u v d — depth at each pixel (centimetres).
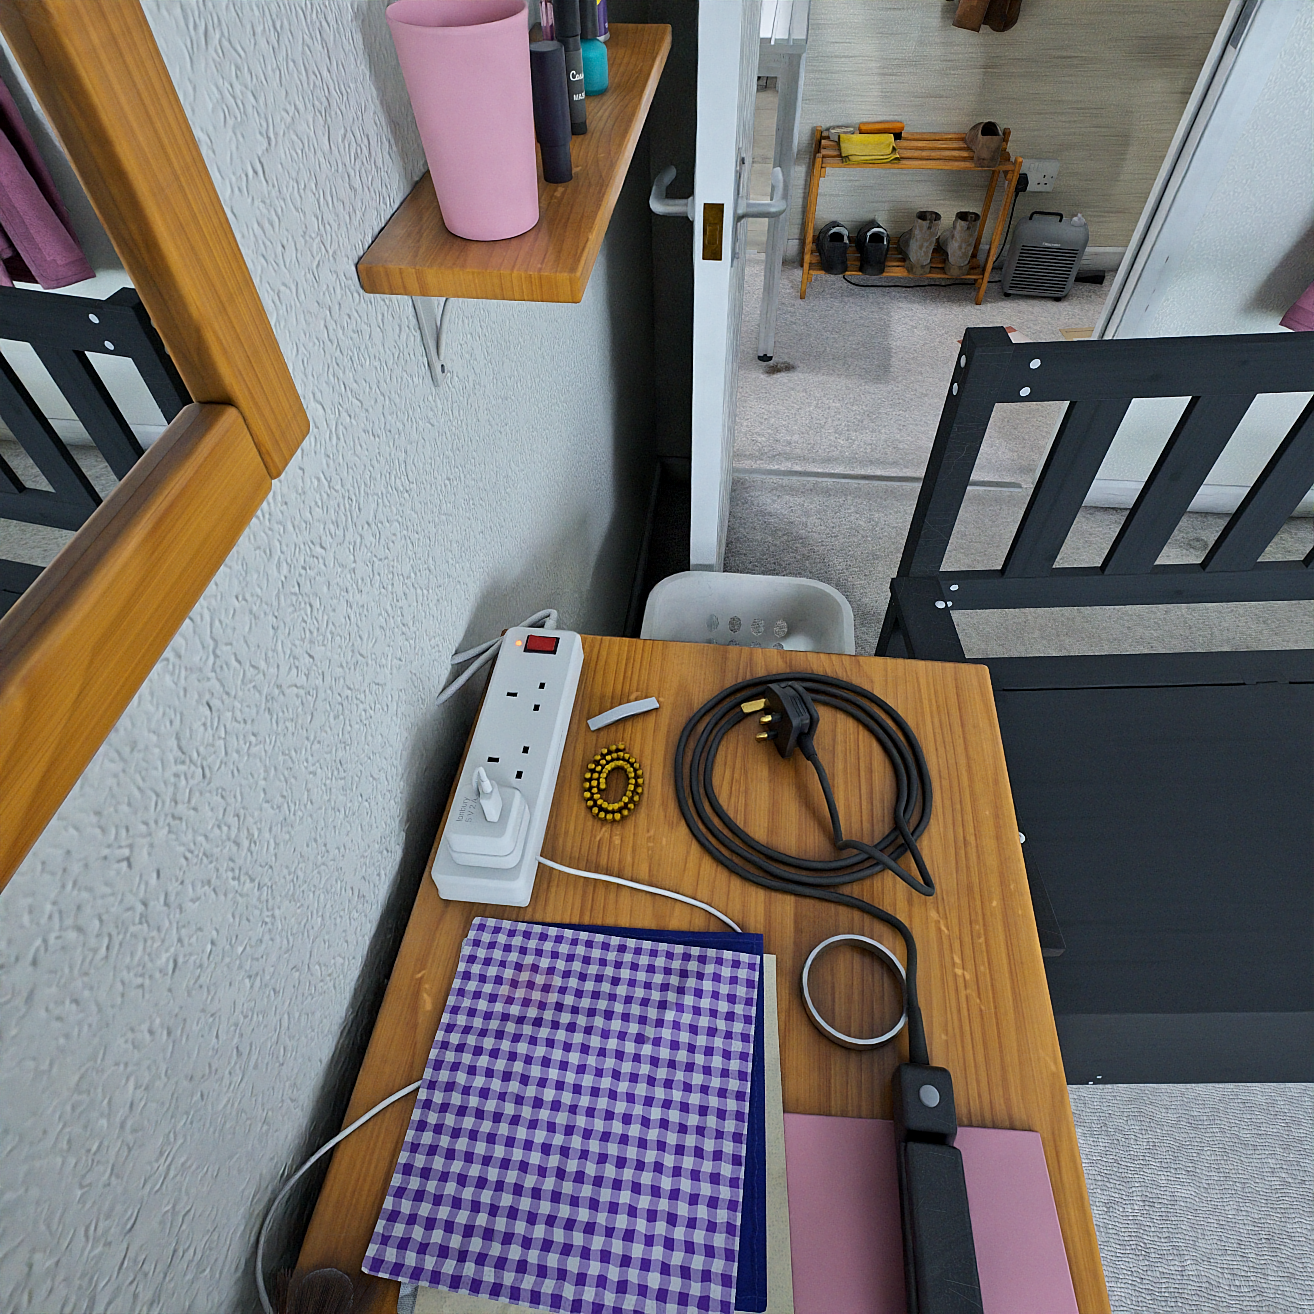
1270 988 92.6
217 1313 43.7
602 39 75.9
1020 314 276.3
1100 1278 45.1
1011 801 63.6
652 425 202.8
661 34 77.4
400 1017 54.0
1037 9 244.6
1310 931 96.6
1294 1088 126.7
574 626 123.8
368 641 54.6
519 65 44.8
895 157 254.7
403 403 57.3
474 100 44.4
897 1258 45.3
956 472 93.7
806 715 63.5
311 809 48.8
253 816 42.9
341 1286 42.9
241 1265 45.6
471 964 55.7
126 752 33.6
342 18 46.1
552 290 48.3
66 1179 32.5
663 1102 50.2
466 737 76.5
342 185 47.1
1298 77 145.1
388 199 52.9
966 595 110.3
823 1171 47.8
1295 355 85.0
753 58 121.9
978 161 247.8
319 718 48.9
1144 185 275.1
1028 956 55.9
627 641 74.6
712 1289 44.5
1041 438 232.3
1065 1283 44.5
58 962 31.1
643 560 193.8
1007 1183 47.4
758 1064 51.5
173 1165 38.9
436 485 64.4
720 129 84.4
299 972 49.0
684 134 161.2
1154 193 165.1
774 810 63.3
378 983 60.8
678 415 208.4
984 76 257.6
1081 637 184.8
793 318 277.7
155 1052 36.9
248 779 42.1
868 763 65.9
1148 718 116.0
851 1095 50.6
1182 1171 119.9
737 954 55.5
